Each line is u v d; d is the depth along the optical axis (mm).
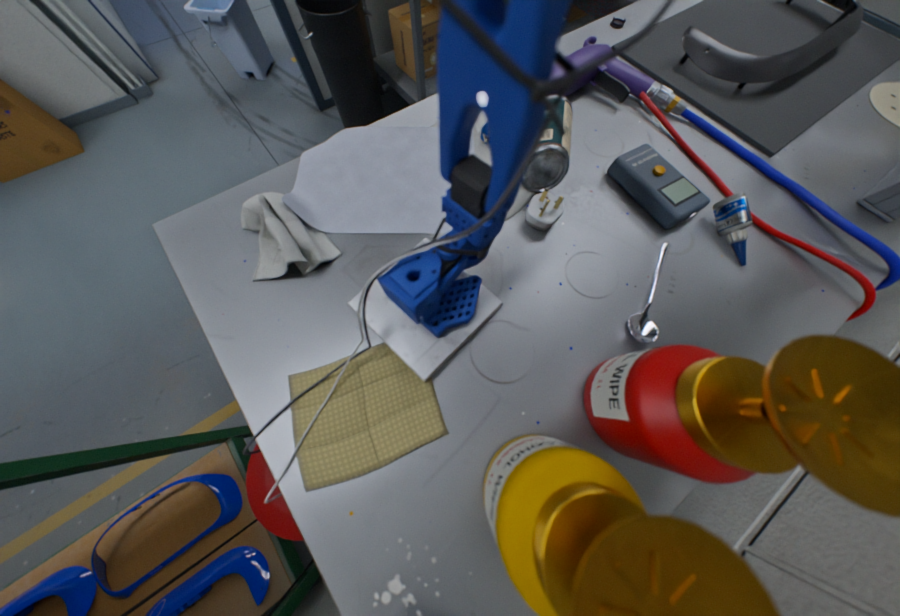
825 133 397
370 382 265
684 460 175
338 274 304
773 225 339
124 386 1115
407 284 201
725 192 350
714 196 353
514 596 214
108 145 1546
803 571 192
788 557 203
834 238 335
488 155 368
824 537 200
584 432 255
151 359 1153
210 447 1047
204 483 786
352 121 1502
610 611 102
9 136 1339
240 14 1518
